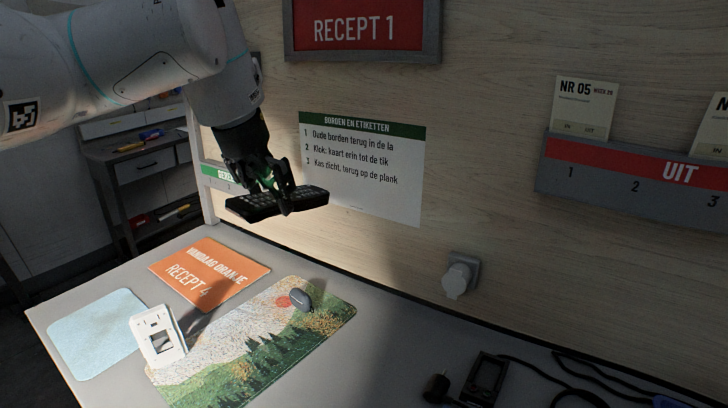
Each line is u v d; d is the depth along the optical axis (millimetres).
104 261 2388
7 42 185
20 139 206
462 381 580
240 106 414
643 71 393
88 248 2262
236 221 1043
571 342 587
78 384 531
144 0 255
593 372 570
